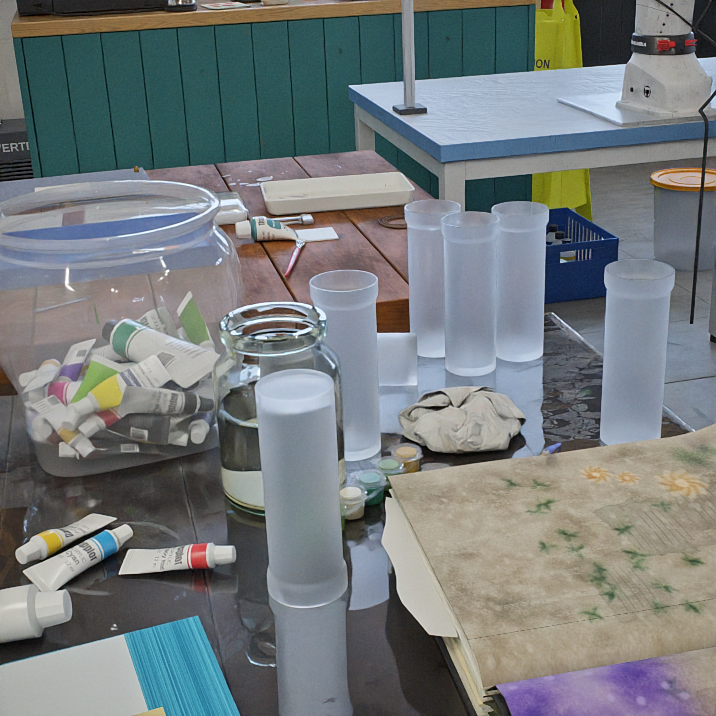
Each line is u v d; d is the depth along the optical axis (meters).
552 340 1.222
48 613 0.743
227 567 0.832
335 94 3.068
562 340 1.221
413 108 2.330
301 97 3.048
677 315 3.400
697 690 0.617
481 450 0.972
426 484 0.852
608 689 0.618
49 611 0.743
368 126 2.712
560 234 3.717
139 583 0.817
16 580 0.826
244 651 0.738
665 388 2.915
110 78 2.910
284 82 3.023
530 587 0.721
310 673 0.715
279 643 0.745
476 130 2.154
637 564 0.742
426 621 0.703
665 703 0.610
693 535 0.771
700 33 2.196
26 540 0.878
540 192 3.990
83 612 0.786
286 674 0.715
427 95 2.542
